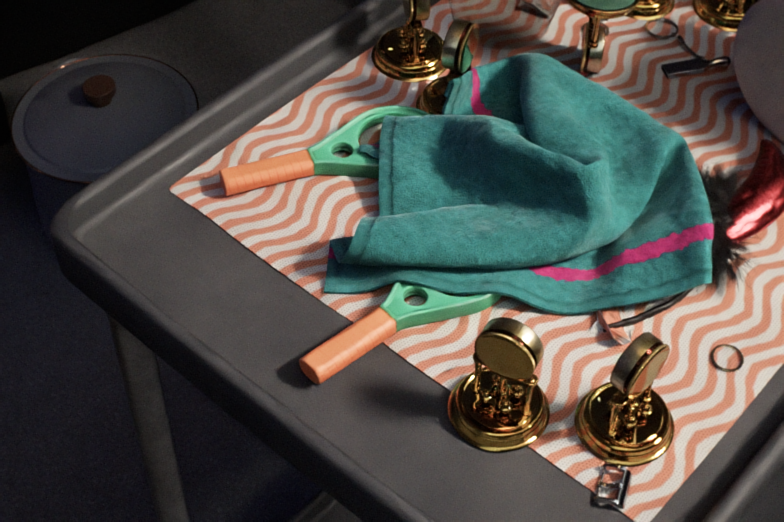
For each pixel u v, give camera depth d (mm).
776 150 840
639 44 942
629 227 791
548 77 835
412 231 765
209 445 1589
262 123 875
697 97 903
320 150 841
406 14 887
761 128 883
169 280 781
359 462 696
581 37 945
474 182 811
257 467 1569
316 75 911
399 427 712
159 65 1785
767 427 714
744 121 887
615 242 788
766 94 855
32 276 1768
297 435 683
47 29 1990
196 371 727
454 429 712
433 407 722
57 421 1606
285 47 2110
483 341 674
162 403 928
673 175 797
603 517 675
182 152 848
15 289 1751
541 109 811
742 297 778
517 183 790
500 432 698
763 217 803
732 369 739
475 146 809
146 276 782
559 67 847
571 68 920
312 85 903
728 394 729
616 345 750
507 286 762
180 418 1615
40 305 1733
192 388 1647
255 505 1533
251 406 699
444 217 778
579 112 827
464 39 829
